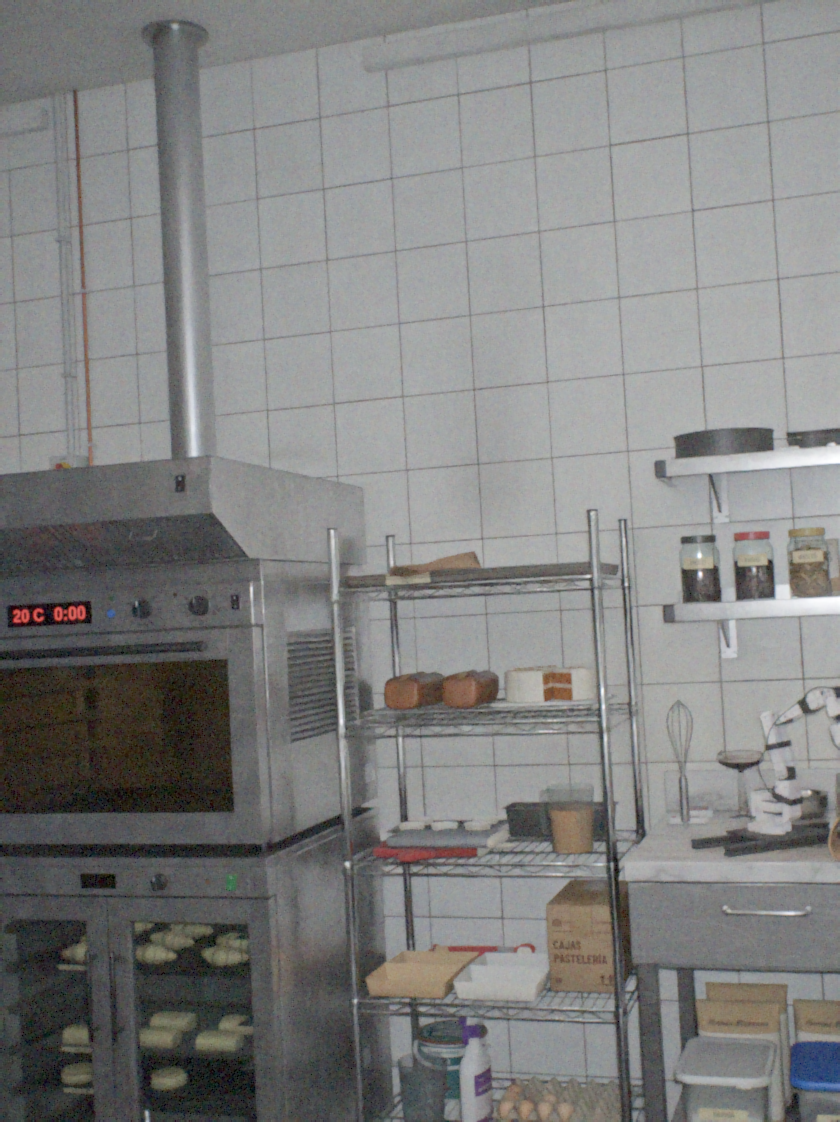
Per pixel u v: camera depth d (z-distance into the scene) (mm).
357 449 3767
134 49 3784
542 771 3592
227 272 3896
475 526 3662
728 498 3467
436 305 3709
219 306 3901
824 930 2717
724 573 3465
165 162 3635
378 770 3727
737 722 3447
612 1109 3264
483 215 3676
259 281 3866
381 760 3725
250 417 3864
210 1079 3264
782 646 3419
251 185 3881
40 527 3002
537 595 3607
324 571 3435
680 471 3206
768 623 3430
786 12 3453
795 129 3439
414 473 3716
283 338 3841
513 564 3628
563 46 3621
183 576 3123
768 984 3309
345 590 3246
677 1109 3277
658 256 3534
